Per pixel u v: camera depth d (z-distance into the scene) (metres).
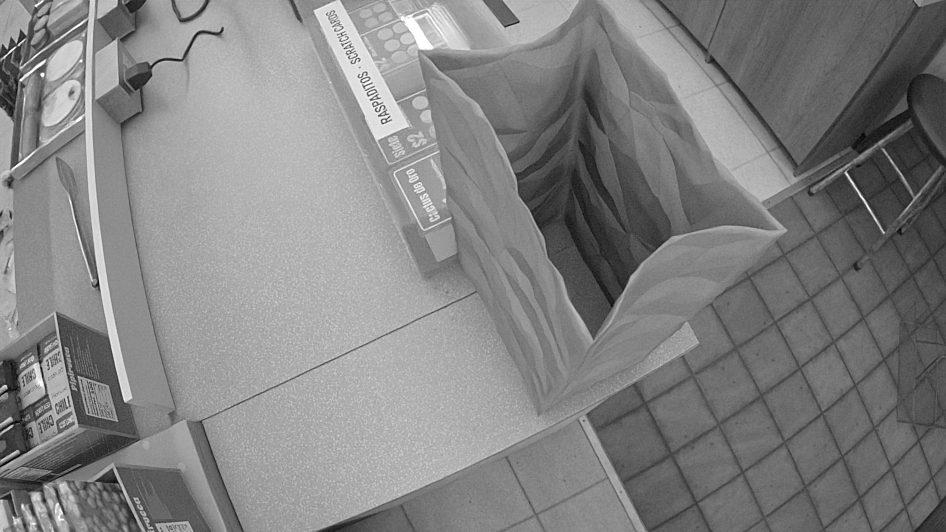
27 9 0.869
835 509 1.275
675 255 0.256
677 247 0.250
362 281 0.575
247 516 0.500
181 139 0.659
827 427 1.363
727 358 1.460
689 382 1.447
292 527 0.495
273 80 0.678
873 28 0.992
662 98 0.278
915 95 1.030
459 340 0.549
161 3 0.771
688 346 0.531
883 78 1.140
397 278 0.574
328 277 0.579
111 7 0.680
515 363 0.538
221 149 0.647
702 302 0.341
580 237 0.526
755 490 1.328
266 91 0.672
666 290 0.313
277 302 0.574
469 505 1.381
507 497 1.382
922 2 0.795
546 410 0.521
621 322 0.354
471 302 0.561
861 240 1.544
